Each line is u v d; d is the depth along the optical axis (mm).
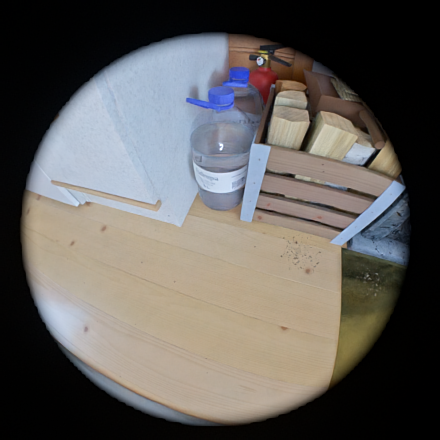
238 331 389
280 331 384
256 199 438
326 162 293
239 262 473
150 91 252
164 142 336
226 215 553
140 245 511
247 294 430
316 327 382
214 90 318
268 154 320
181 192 477
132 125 242
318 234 478
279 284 439
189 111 395
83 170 339
